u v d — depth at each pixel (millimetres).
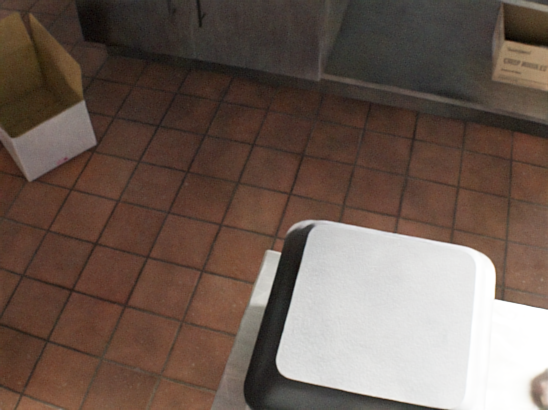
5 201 1890
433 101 2077
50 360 1567
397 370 501
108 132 2069
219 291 1702
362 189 1919
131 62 2289
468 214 1860
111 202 1888
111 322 1640
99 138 2052
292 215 1859
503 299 1680
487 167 1974
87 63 2290
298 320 531
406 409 484
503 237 1807
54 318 1644
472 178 1946
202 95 2175
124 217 1854
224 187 1924
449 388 491
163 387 1530
